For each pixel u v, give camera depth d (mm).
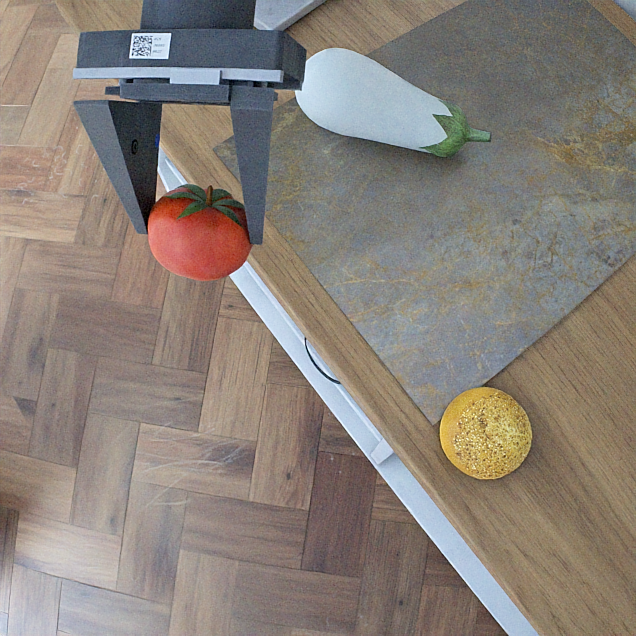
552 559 522
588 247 596
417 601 1198
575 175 616
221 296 1367
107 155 325
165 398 1311
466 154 622
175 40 285
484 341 573
